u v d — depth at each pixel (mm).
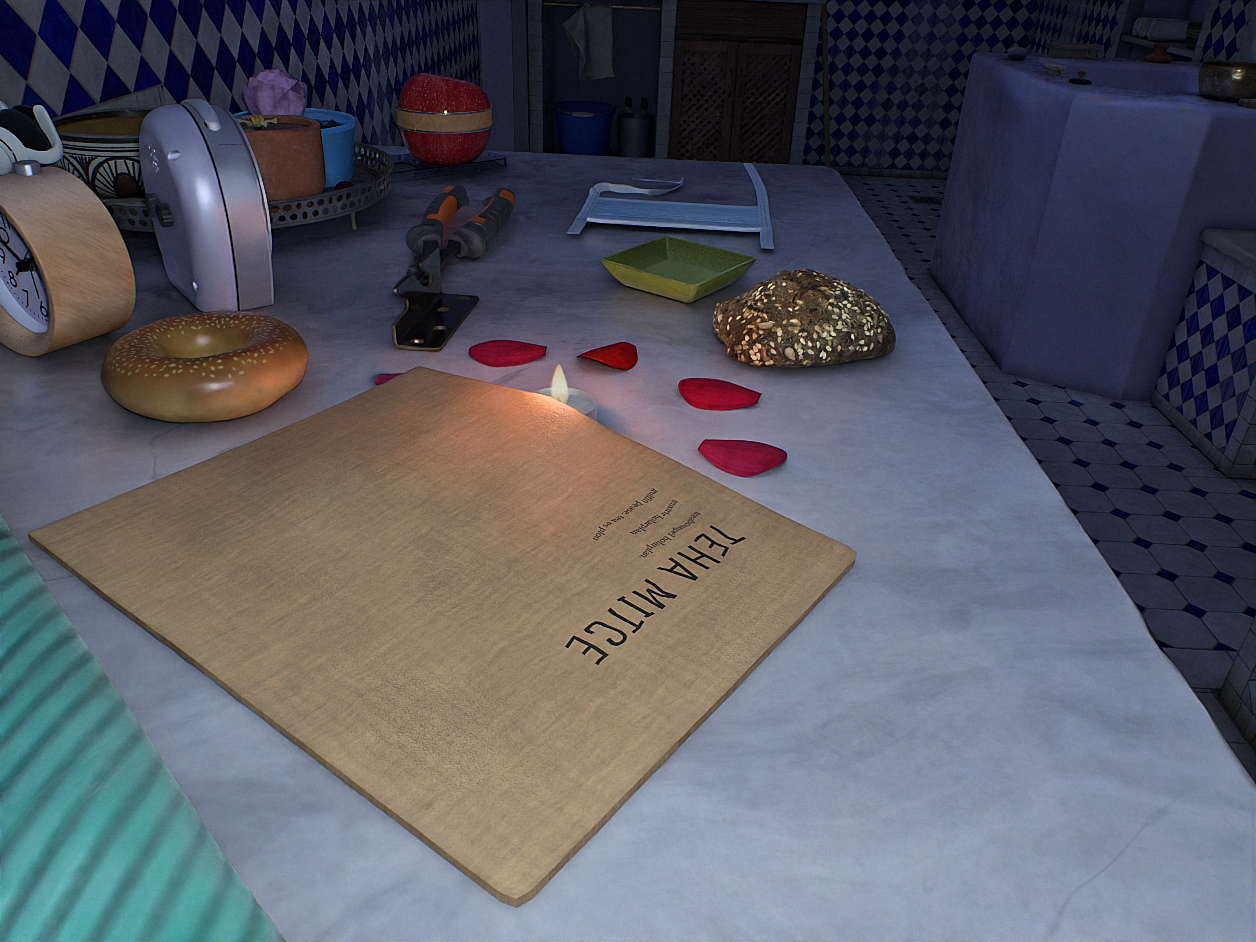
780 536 411
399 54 2059
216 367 478
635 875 269
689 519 415
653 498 425
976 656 357
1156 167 2207
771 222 876
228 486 430
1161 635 1627
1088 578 404
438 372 532
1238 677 1447
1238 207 2211
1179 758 316
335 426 480
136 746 264
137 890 217
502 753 301
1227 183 2184
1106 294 2375
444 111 930
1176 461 2181
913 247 3599
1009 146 2626
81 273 528
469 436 461
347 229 805
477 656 339
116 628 352
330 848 273
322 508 411
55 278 516
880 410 539
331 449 455
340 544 391
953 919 261
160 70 1080
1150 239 2275
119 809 238
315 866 268
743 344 579
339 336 602
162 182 603
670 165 1068
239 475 439
